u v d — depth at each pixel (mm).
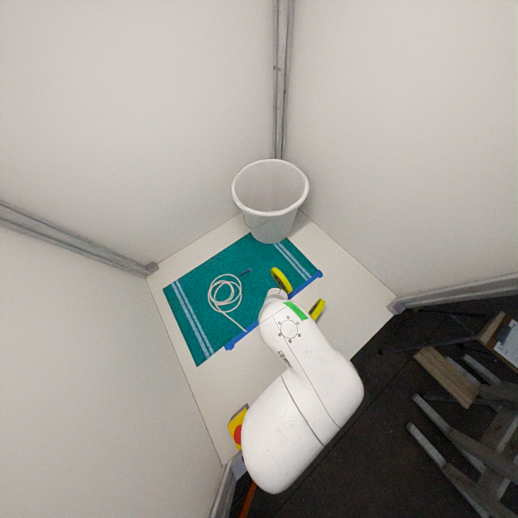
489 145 272
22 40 248
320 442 161
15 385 237
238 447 450
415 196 400
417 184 383
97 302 446
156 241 680
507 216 300
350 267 708
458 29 237
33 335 288
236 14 358
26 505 191
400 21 273
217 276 726
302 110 516
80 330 363
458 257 400
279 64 452
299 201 523
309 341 187
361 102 380
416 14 257
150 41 317
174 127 438
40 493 203
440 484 909
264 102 532
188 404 507
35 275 351
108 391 337
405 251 506
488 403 811
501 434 821
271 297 470
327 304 648
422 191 383
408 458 959
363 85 360
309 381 176
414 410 1046
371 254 629
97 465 259
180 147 481
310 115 504
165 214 613
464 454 930
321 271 708
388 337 1230
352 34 328
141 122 393
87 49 285
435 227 403
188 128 459
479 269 380
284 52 433
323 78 416
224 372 572
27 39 250
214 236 825
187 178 563
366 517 877
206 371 577
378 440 999
